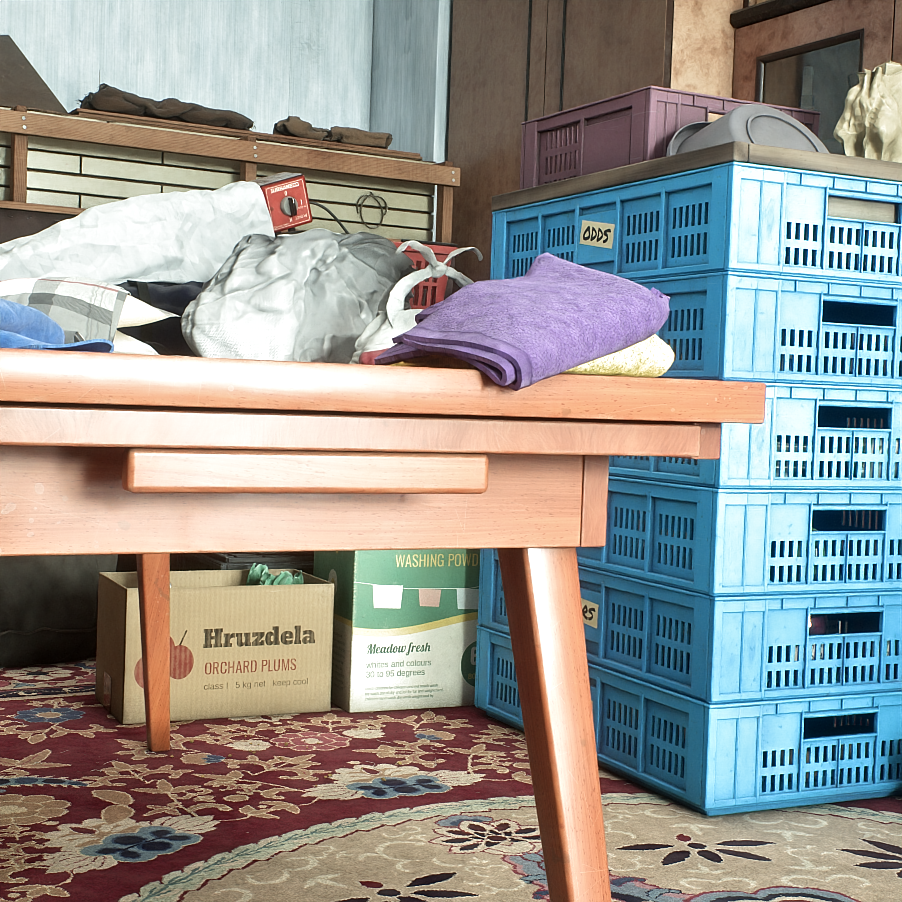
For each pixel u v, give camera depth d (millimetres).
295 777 1858
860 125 1923
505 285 899
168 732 1963
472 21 3750
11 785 1778
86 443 749
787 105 3222
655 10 3100
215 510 856
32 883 1435
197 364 760
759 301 1731
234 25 3963
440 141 3863
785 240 1747
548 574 968
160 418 765
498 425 853
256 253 2512
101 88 3394
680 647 1796
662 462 1836
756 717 1760
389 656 2262
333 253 2576
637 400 880
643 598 1869
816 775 1910
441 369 822
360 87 4159
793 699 1780
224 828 1633
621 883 1495
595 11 3287
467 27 3771
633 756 1883
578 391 861
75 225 2987
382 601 2252
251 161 3412
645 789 1861
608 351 878
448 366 896
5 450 802
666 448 905
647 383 882
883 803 1839
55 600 2515
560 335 849
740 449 1730
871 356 1813
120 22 3808
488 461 934
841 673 1816
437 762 1959
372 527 900
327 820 1677
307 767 1909
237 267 2500
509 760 1984
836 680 1903
